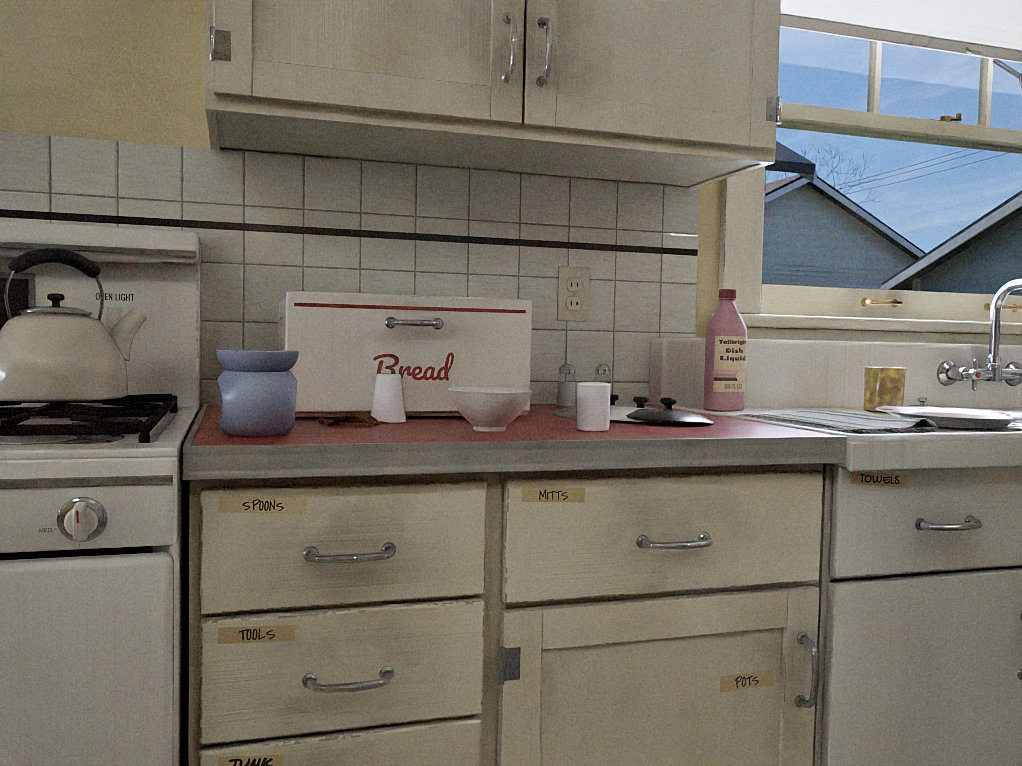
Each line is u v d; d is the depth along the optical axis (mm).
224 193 1589
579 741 1190
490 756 1164
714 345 1716
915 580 1337
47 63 1499
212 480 1040
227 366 1101
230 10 1284
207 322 1592
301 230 1632
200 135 1579
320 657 1069
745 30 1551
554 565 1156
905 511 1325
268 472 1015
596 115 1466
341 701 1080
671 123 1509
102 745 943
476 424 1213
